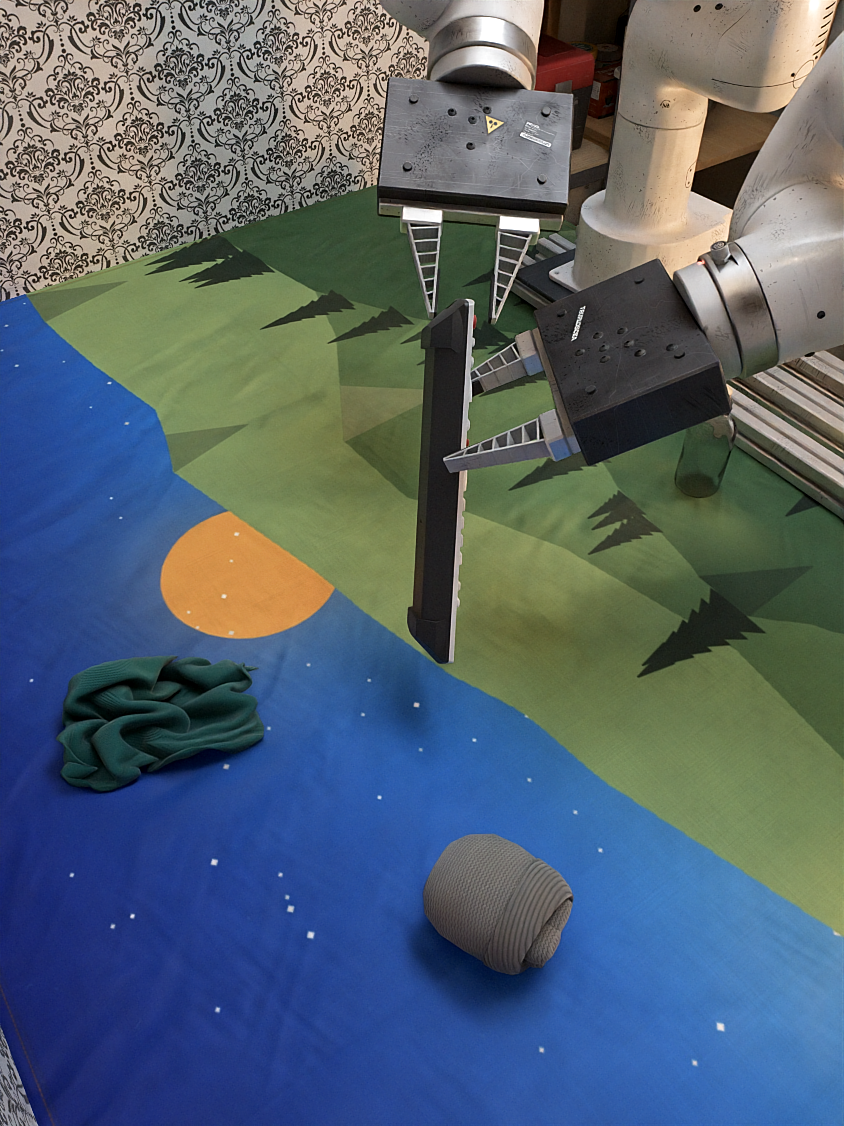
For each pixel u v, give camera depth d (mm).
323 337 963
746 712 644
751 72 712
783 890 556
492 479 811
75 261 1035
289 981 520
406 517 778
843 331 520
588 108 1810
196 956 530
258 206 1127
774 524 772
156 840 579
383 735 632
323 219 1141
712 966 525
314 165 1137
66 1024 504
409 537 762
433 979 521
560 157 622
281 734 632
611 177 878
